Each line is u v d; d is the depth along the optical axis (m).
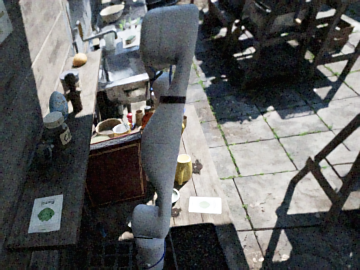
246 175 2.043
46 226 0.585
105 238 1.038
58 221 0.586
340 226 1.610
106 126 1.534
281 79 2.709
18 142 0.693
